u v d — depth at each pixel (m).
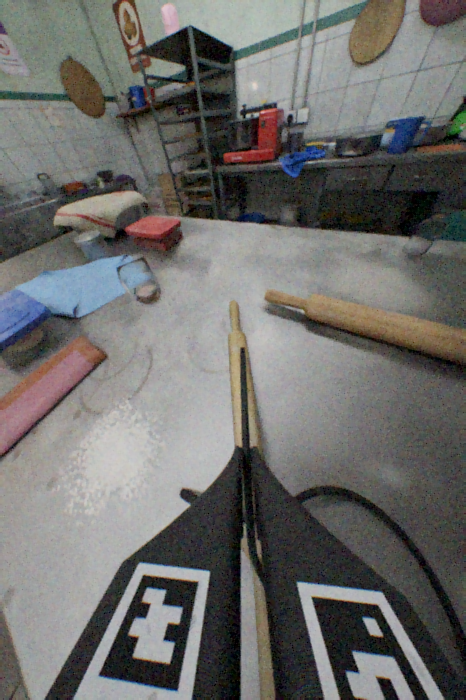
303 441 0.189
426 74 1.102
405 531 0.142
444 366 0.224
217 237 0.576
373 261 0.390
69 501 0.178
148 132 2.220
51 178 1.789
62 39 1.633
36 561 0.154
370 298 0.317
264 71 1.417
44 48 1.554
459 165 0.927
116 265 0.518
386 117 1.281
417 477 0.162
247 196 2.155
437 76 1.090
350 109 1.336
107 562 0.149
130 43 1.711
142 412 0.229
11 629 0.133
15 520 0.173
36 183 1.706
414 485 0.158
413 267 0.361
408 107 1.210
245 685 0.110
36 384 0.274
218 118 1.772
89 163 2.037
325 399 0.214
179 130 2.026
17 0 1.382
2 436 0.221
